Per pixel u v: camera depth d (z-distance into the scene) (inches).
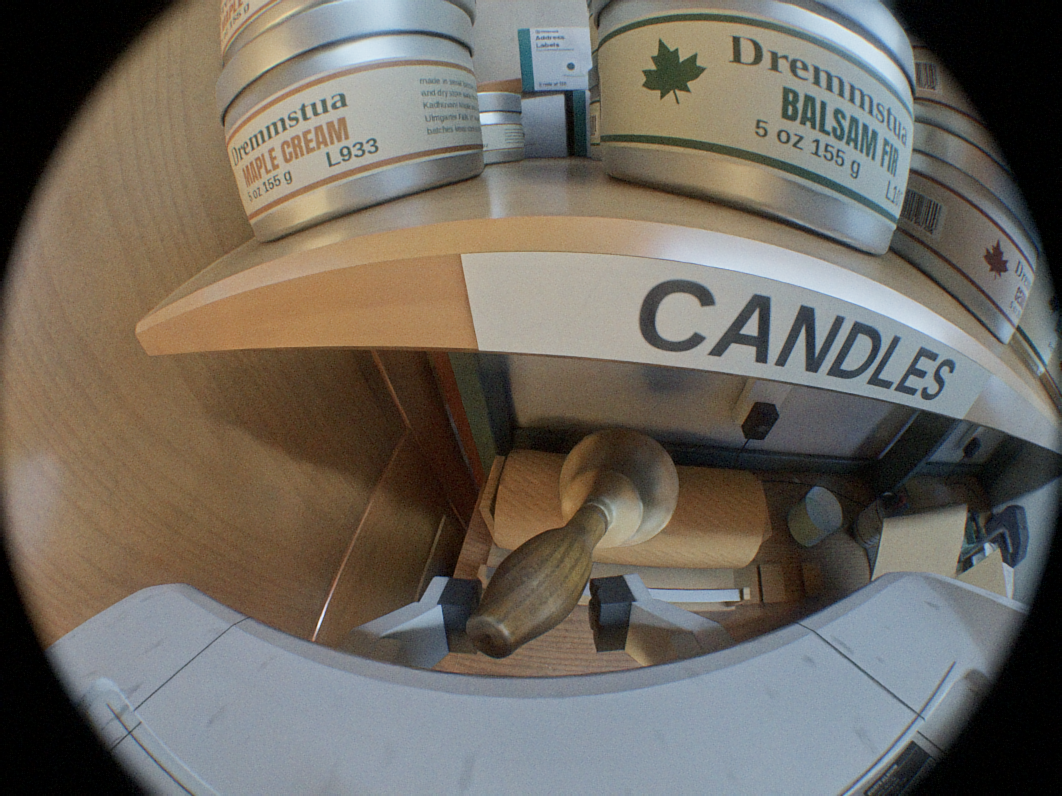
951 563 5.19
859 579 13.38
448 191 2.24
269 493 9.33
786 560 16.43
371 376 15.75
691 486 14.40
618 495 5.77
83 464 2.22
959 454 13.36
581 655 14.76
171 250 4.31
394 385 17.53
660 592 14.75
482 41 7.19
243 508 8.05
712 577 16.40
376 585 16.19
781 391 15.98
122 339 3.40
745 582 15.79
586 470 6.31
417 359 19.79
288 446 10.34
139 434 4.20
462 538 31.82
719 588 15.80
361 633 2.09
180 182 3.66
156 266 3.98
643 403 20.75
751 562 17.01
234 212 6.05
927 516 6.57
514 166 4.43
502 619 2.34
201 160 3.97
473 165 2.78
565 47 5.08
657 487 6.76
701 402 19.52
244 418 8.19
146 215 3.03
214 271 2.41
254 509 8.55
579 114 6.75
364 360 15.00
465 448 28.04
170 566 4.68
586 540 4.00
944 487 14.57
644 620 2.55
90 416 2.53
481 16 6.15
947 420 9.41
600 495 5.80
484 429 19.38
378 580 16.43
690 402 19.74
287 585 9.71
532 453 17.35
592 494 5.88
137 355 3.98
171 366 5.20
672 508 7.08
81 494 2.03
